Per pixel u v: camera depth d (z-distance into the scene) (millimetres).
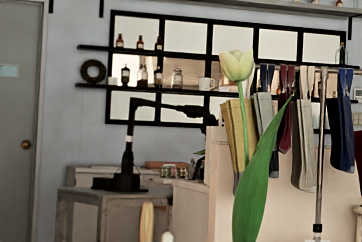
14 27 7319
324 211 4050
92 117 7463
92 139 7462
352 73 3679
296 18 8141
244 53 1282
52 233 7341
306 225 4017
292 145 3783
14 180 7315
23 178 7341
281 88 3702
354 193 4106
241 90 1292
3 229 7283
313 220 4030
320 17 8229
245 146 1284
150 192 4577
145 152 7626
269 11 8023
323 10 7993
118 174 4603
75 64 7413
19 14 7334
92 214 7065
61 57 7372
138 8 7608
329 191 4059
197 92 7641
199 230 4055
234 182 3738
